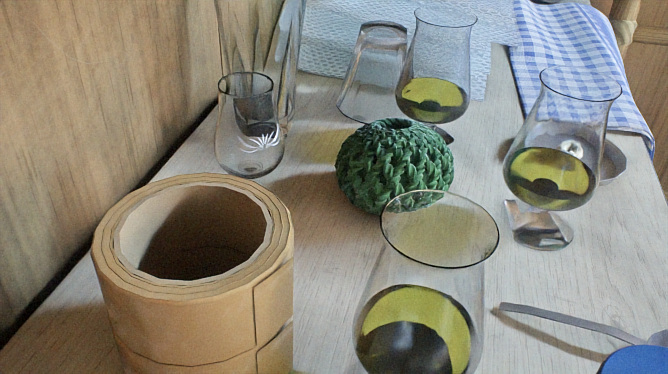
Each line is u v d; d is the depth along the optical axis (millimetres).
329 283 395
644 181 513
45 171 375
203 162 508
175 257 345
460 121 588
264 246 283
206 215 336
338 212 459
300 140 545
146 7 459
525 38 755
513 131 576
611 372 236
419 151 415
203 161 509
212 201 329
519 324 372
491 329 368
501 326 370
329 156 525
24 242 367
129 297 255
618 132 584
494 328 369
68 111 387
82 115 403
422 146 419
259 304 273
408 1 662
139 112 478
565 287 401
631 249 437
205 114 611
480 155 537
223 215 335
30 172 361
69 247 416
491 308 382
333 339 356
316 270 404
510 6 772
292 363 332
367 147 422
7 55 325
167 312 255
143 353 280
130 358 289
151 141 507
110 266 268
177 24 515
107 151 442
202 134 546
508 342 360
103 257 272
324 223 447
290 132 556
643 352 245
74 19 376
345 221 450
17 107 340
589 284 405
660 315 384
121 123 454
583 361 351
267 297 276
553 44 760
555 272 413
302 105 602
